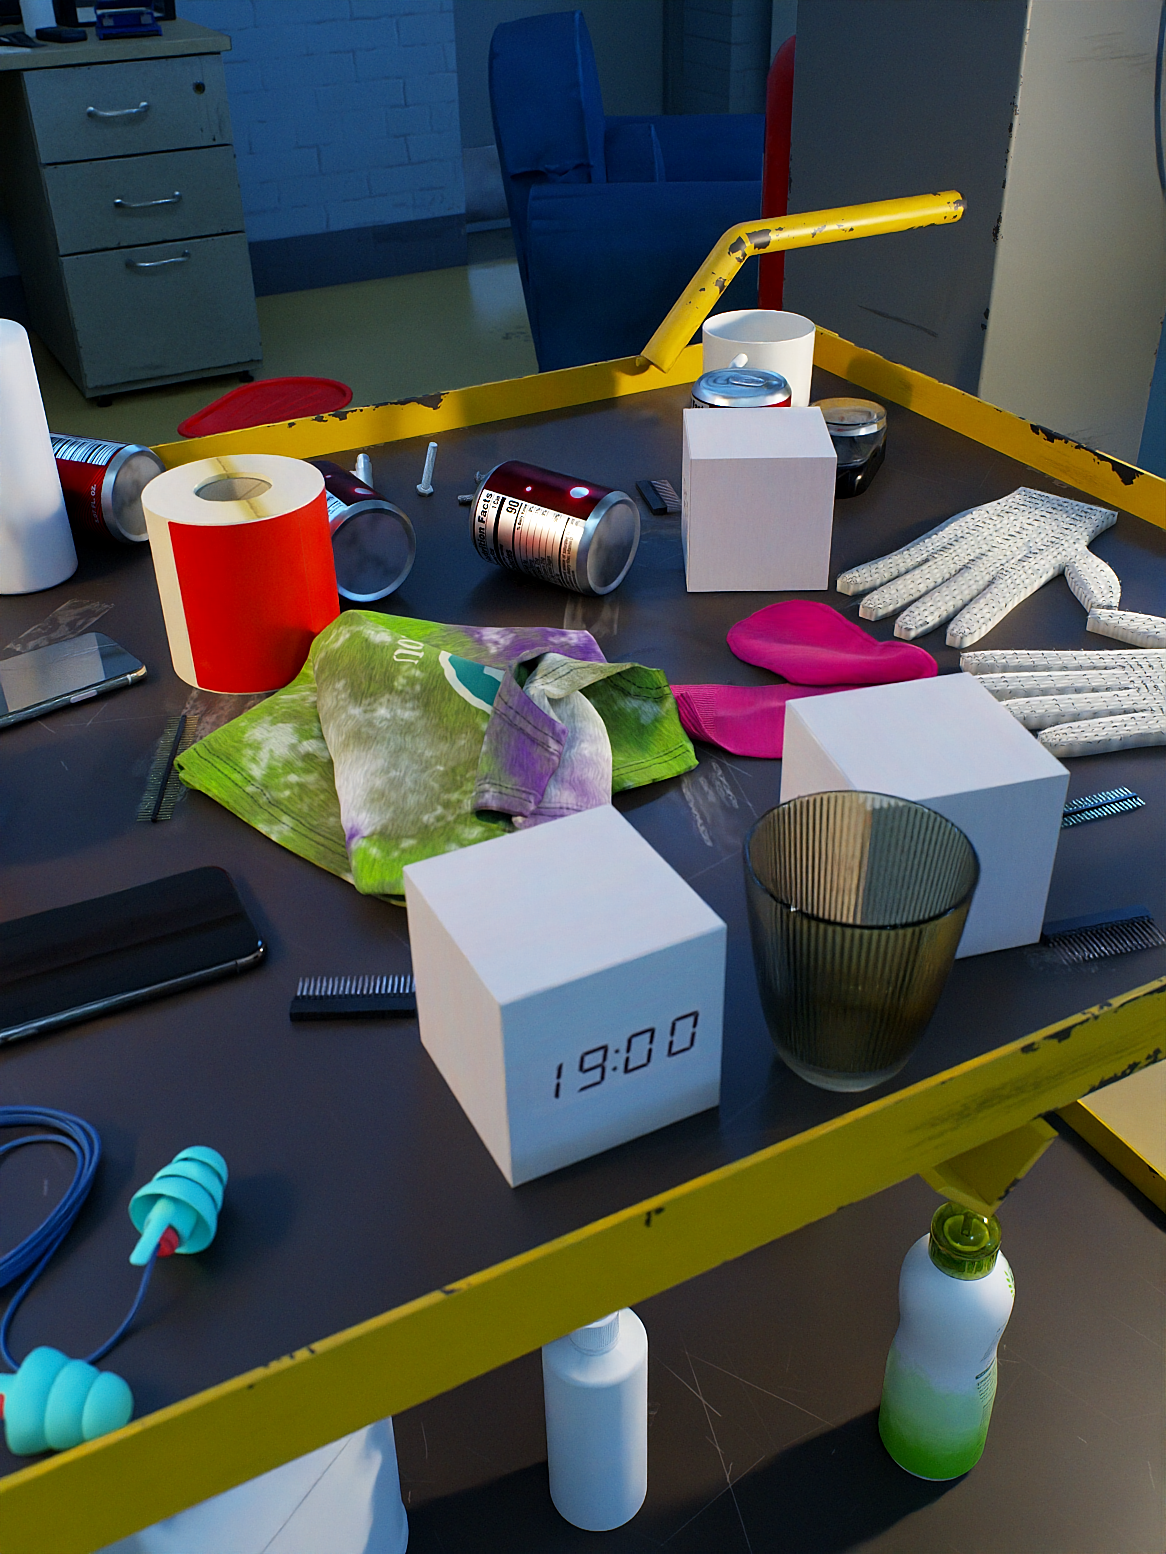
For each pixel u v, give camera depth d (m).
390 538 0.933
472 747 0.747
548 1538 0.999
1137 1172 1.234
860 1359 1.108
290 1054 0.611
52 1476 0.430
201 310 3.479
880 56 1.494
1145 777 0.768
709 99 4.729
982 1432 1.007
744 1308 1.147
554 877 0.560
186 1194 0.513
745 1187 0.523
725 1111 0.580
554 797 0.719
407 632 0.851
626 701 0.810
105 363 3.435
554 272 2.577
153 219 3.335
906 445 1.158
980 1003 0.628
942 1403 0.977
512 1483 1.032
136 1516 0.455
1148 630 0.882
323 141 4.128
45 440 0.939
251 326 3.551
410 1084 0.595
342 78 4.073
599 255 2.553
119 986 0.635
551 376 1.228
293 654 0.852
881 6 1.473
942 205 1.297
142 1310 0.508
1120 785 0.762
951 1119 0.565
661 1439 1.057
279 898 0.697
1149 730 0.791
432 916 0.548
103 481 0.985
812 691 0.842
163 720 0.834
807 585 0.950
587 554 0.911
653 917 0.539
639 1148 0.565
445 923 0.538
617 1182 0.551
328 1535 0.873
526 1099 0.530
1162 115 1.439
